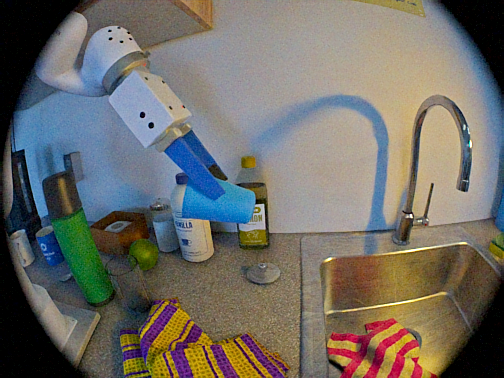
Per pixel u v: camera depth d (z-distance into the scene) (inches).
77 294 13.73
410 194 18.24
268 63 19.32
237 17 17.99
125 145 23.68
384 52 17.26
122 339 10.07
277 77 19.67
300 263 19.14
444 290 18.75
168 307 12.84
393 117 19.26
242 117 21.28
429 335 14.25
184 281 17.27
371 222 22.95
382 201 22.07
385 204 22.13
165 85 12.09
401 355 12.57
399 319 17.62
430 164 20.01
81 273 11.86
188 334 11.61
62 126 24.09
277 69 19.42
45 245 15.83
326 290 20.01
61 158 25.83
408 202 18.54
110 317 12.32
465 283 16.02
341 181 22.02
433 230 20.73
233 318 13.59
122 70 9.06
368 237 21.71
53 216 10.32
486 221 19.71
